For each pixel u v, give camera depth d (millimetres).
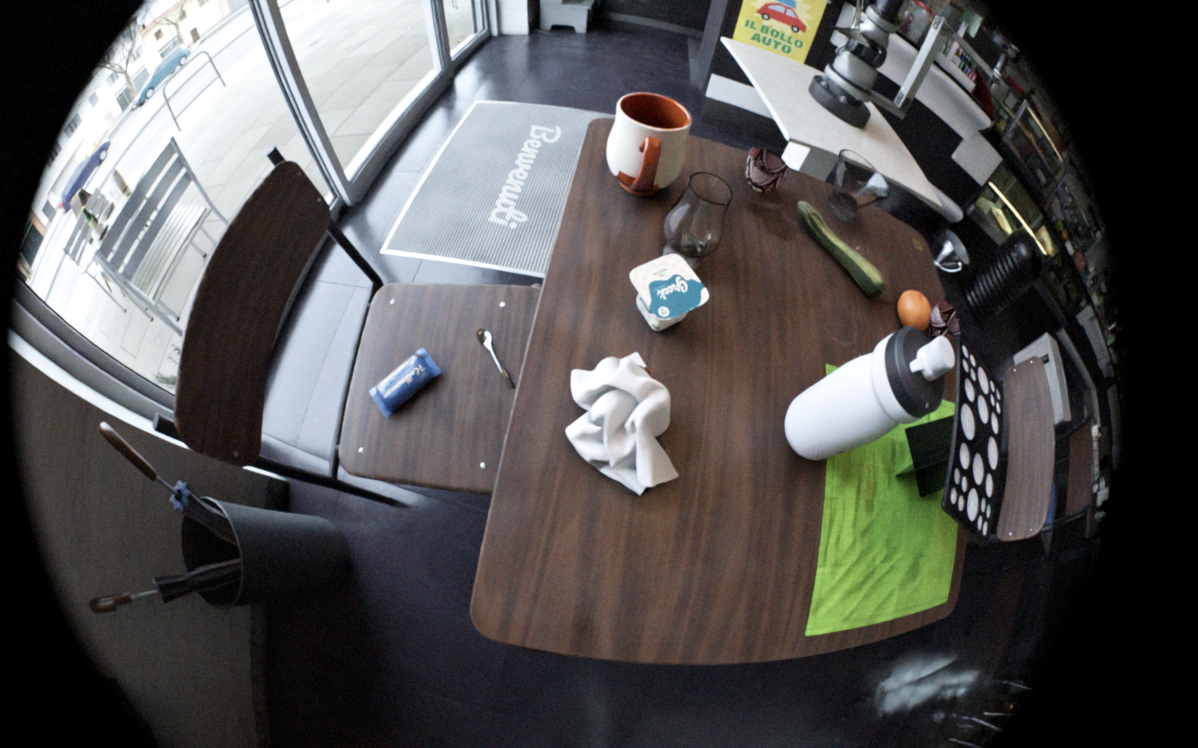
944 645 787
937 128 960
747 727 796
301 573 717
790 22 929
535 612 314
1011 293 1040
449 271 1313
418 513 1037
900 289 460
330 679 814
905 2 976
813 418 314
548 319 413
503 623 309
